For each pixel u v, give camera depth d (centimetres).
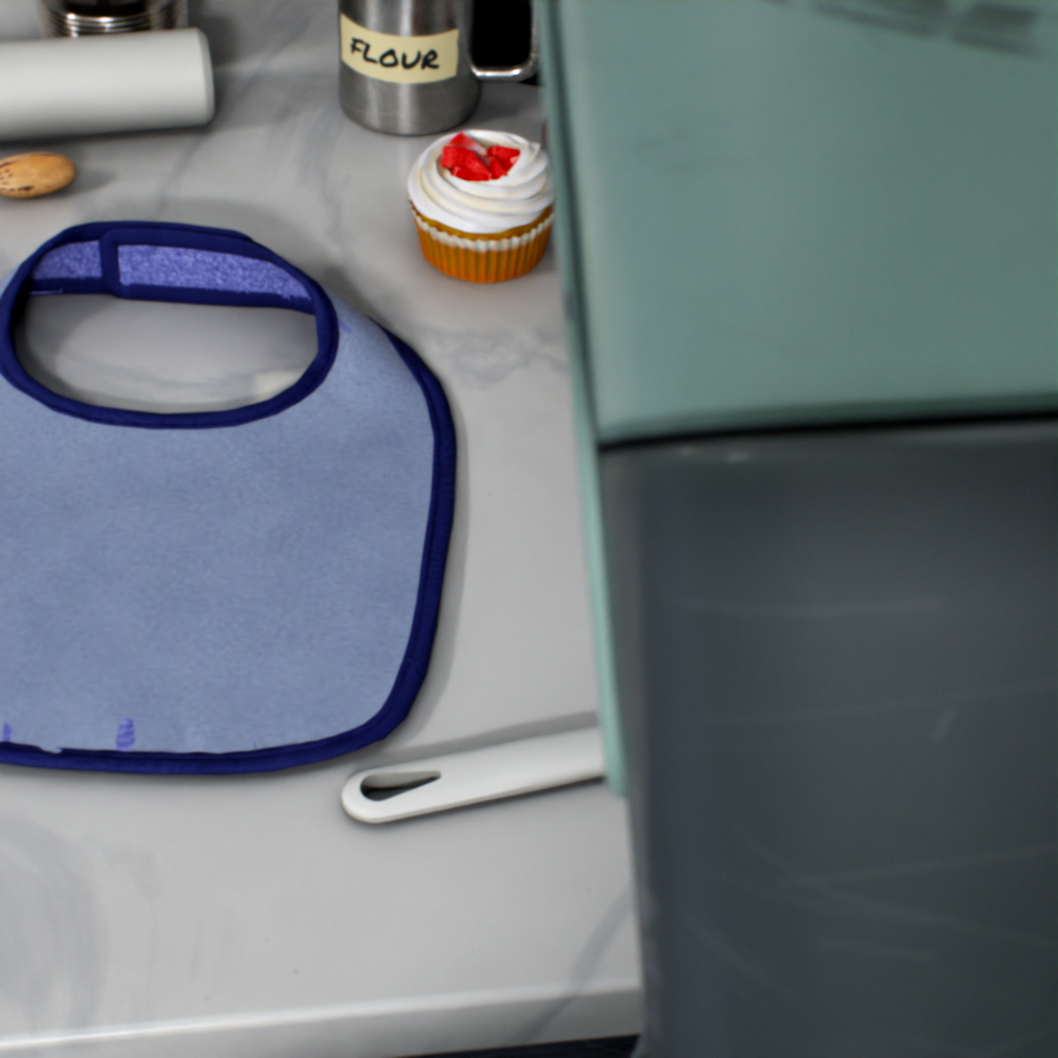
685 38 10.1
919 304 10.2
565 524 85.9
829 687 10.9
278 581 82.3
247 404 90.6
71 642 79.6
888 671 10.8
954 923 11.2
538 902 72.4
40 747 75.7
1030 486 10.4
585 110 10.8
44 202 100.7
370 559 83.4
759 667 11.0
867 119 10.0
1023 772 10.9
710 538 10.9
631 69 10.4
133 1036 68.4
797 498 10.6
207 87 103.0
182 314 94.9
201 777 75.8
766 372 10.5
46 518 84.5
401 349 92.5
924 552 10.6
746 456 10.7
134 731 76.5
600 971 70.5
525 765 75.3
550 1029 71.1
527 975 70.2
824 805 11.1
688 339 10.6
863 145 10.0
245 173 103.0
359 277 97.3
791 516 10.7
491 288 97.0
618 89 10.5
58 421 88.4
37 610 80.7
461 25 102.8
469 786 74.8
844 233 10.2
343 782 75.9
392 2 100.9
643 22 10.2
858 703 10.9
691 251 10.5
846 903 11.3
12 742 75.8
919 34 9.8
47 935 70.7
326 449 88.1
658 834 11.9
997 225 10.0
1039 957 11.2
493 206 94.6
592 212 11.0
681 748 11.5
